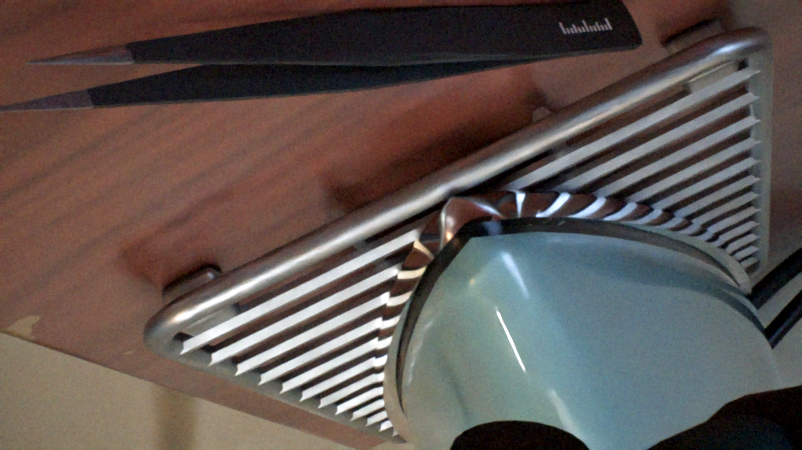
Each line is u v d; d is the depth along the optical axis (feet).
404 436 1.787
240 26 0.843
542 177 1.194
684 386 1.324
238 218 1.131
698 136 1.311
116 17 0.791
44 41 0.782
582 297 1.202
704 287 1.478
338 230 1.137
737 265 1.695
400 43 0.906
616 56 1.154
